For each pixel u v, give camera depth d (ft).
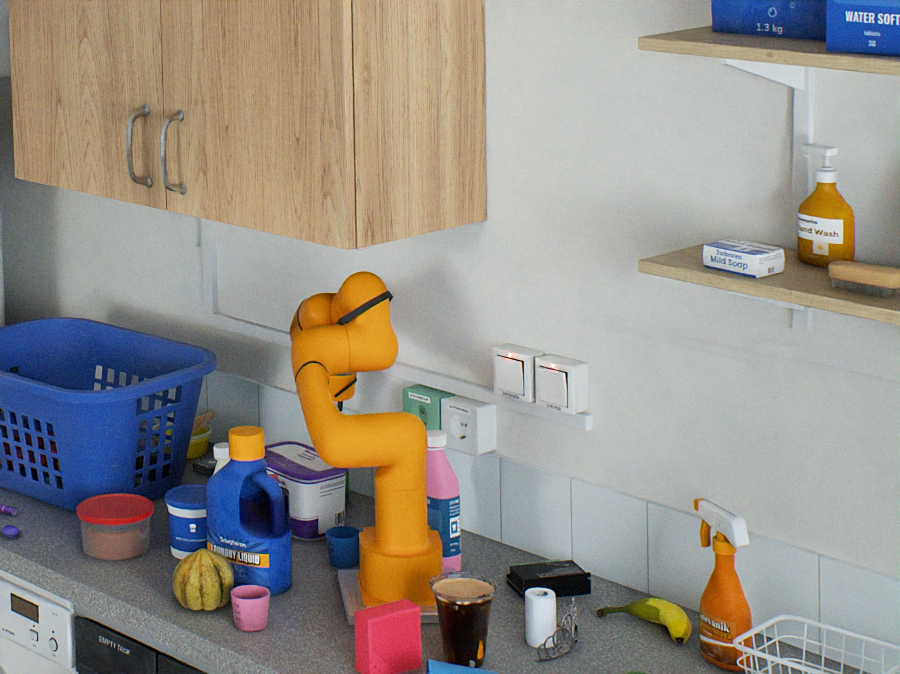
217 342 13.758
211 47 11.839
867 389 10.165
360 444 10.932
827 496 10.402
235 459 11.315
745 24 9.960
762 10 9.885
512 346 11.756
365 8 11.106
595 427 11.438
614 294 11.235
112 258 14.512
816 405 10.386
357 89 11.120
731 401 10.755
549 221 11.514
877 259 10.043
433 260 12.204
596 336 11.360
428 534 11.291
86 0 12.660
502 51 11.632
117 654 11.579
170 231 14.000
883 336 10.068
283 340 13.186
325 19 11.118
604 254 11.255
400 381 12.520
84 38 12.716
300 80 11.316
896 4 9.124
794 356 10.445
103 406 12.341
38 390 12.439
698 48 9.772
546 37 11.387
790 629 10.602
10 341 13.726
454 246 12.067
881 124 9.946
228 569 11.142
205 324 13.830
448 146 11.596
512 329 11.806
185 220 13.869
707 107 10.657
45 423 12.586
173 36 12.080
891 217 9.963
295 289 13.129
